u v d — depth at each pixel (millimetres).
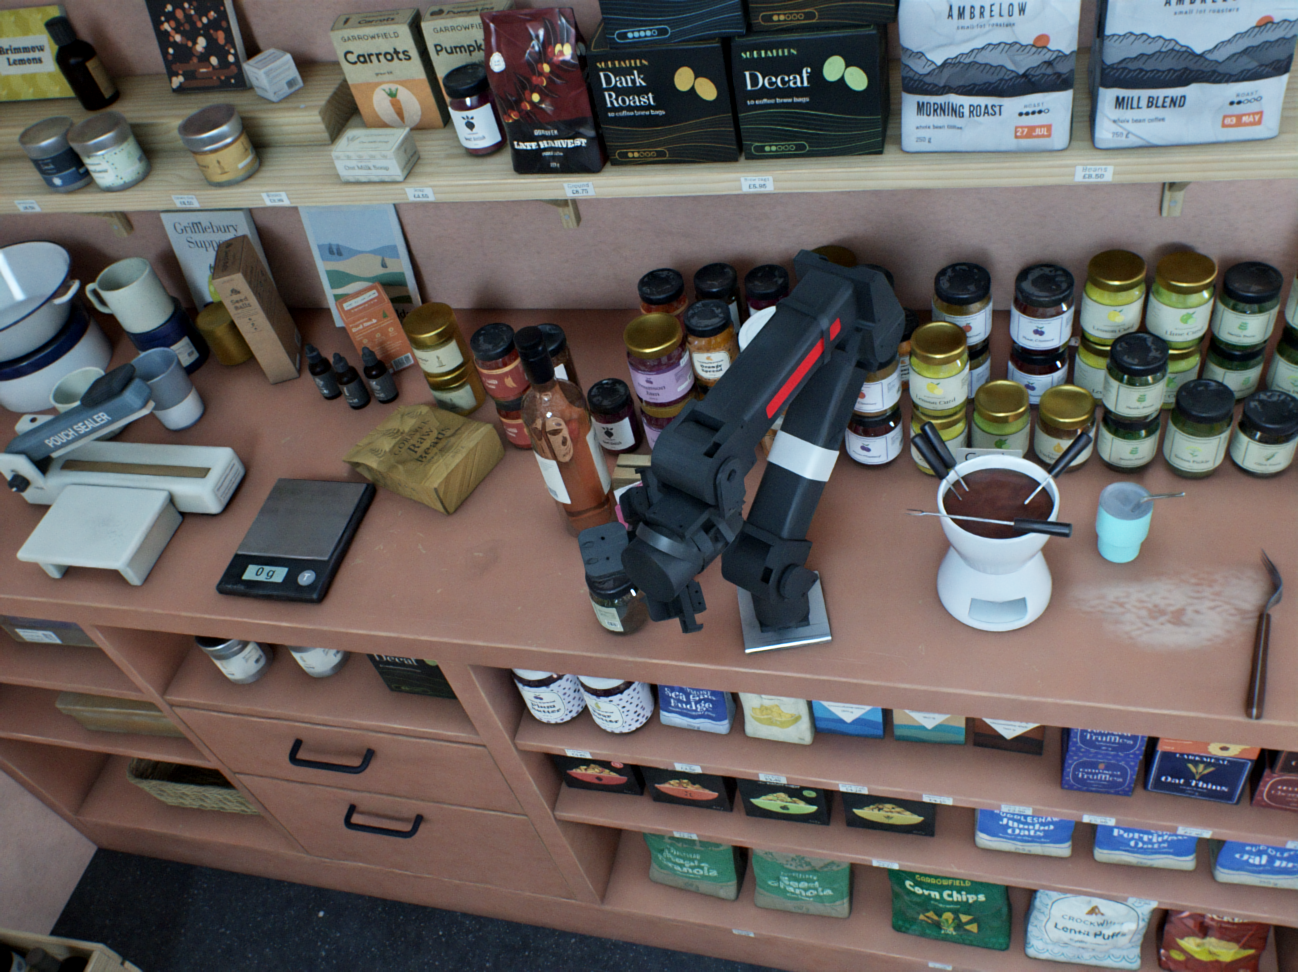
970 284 1315
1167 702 1115
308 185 1369
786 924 1835
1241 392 1327
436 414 1535
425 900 2116
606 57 1167
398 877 2052
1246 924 1555
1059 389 1299
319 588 1408
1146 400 1219
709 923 1860
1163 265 1250
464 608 1366
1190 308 1241
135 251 1852
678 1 1112
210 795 2095
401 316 1753
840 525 1340
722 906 1874
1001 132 1129
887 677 1193
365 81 1371
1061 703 1139
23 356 1751
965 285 1315
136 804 2232
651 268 1625
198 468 1538
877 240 1499
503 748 1533
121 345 1883
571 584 1359
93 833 2294
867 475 1383
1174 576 1208
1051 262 1463
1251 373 1307
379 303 1616
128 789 2259
